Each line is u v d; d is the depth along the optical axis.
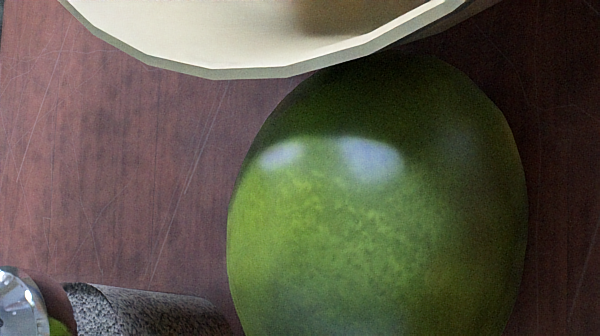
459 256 0.248
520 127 0.304
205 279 0.354
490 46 0.314
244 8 0.322
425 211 0.247
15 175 0.414
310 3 0.320
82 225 0.389
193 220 0.362
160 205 0.371
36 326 0.280
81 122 0.400
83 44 0.407
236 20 0.314
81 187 0.393
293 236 0.252
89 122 0.398
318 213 0.250
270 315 0.259
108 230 0.382
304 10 0.318
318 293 0.249
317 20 0.312
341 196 0.249
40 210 0.403
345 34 0.294
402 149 0.252
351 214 0.247
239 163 0.357
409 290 0.244
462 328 0.251
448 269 0.246
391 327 0.245
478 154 0.257
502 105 0.308
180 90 0.377
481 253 0.251
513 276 0.262
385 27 0.247
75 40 0.410
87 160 0.394
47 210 0.401
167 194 0.371
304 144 0.259
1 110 0.426
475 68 0.316
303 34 0.303
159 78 0.383
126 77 0.392
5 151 0.420
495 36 0.314
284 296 0.254
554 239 0.291
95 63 0.402
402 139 0.253
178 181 0.369
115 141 0.389
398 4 0.303
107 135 0.391
